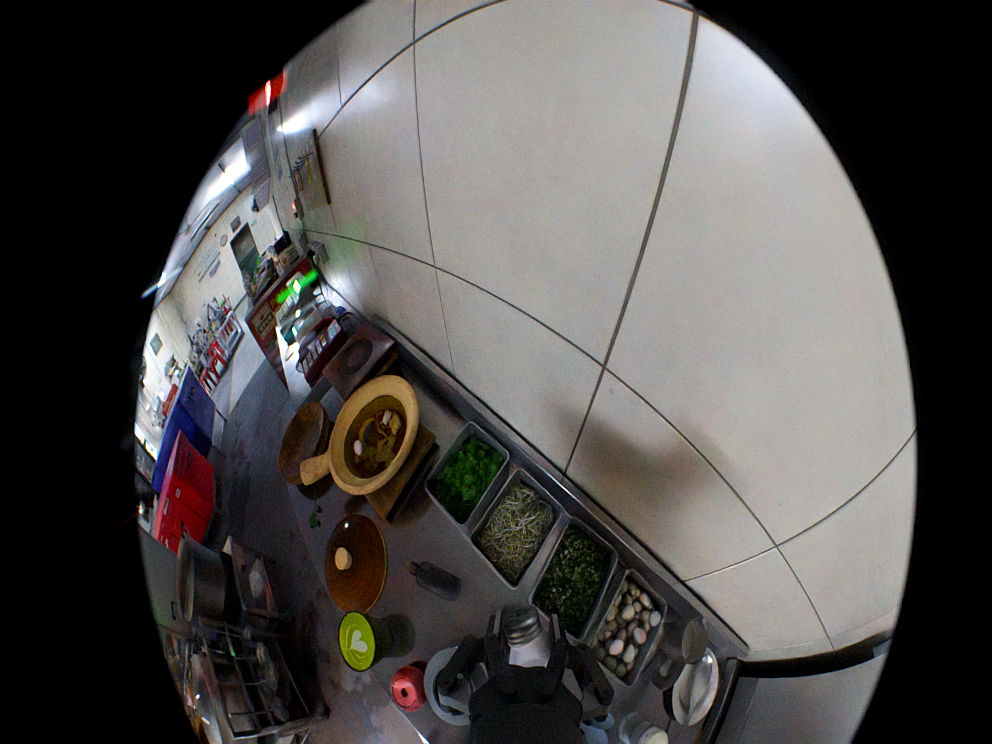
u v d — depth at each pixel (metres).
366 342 0.536
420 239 0.289
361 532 0.408
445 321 0.394
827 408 0.075
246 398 1.590
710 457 0.205
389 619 0.370
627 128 0.084
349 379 0.480
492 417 0.467
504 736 0.087
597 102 0.079
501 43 0.056
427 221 0.257
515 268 0.235
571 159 0.124
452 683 0.136
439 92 0.106
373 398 0.460
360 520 0.423
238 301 3.068
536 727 0.091
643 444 0.269
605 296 0.192
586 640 0.360
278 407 1.555
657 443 0.252
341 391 0.466
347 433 0.427
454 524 0.453
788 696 0.154
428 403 0.556
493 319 0.313
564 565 0.404
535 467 0.446
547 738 0.086
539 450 0.454
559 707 0.127
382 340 0.533
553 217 0.170
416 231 0.281
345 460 0.403
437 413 0.547
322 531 0.412
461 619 0.387
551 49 0.054
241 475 1.225
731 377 0.146
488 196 0.188
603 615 0.362
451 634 0.375
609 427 0.294
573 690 0.349
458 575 0.417
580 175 0.130
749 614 0.267
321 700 0.784
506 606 0.403
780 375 0.107
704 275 0.120
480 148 0.149
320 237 0.560
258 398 1.593
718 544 0.257
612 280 0.177
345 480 0.370
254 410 1.526
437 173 0.191
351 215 0.345
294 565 1.079
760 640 0.269
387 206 0.272
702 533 0.271
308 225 0.577
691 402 0.191
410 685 0.290
